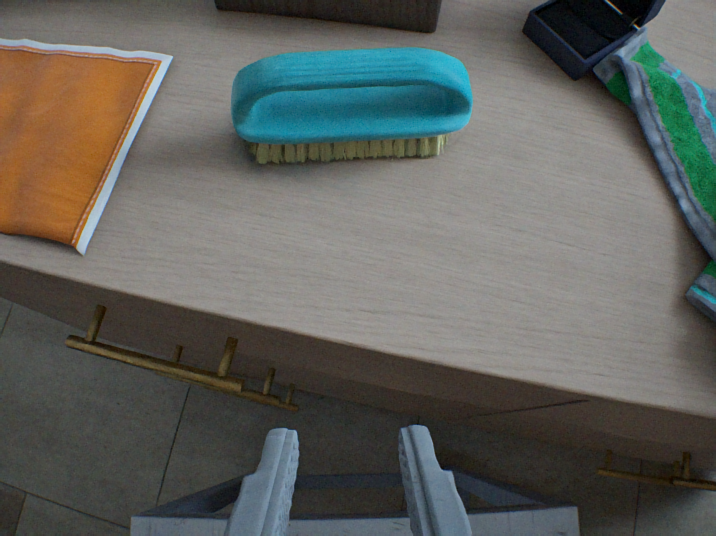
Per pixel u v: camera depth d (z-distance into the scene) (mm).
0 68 369
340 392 770
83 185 329
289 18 382
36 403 1017
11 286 480
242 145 344
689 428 371
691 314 301
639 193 330
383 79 271
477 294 307
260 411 1014
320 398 1022
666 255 315
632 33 351
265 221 325
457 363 294
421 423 1004
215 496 601
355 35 375
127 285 311
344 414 1011
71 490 959
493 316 303
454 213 325
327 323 302
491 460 978
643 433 465
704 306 294
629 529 926
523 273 312
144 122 351
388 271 313
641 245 317
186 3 390
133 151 343
